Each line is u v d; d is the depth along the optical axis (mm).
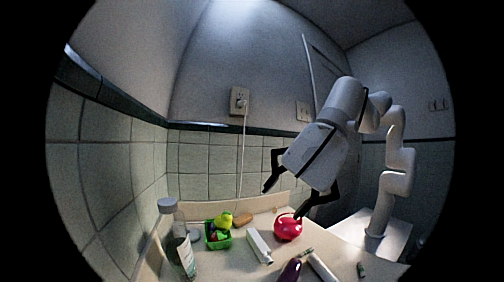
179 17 198
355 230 302
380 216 224
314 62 666
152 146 229
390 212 194
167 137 337
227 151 417
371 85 847
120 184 101
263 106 496
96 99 54
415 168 137
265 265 179
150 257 98
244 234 305
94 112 55
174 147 345
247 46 482
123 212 91
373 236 207
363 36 702
